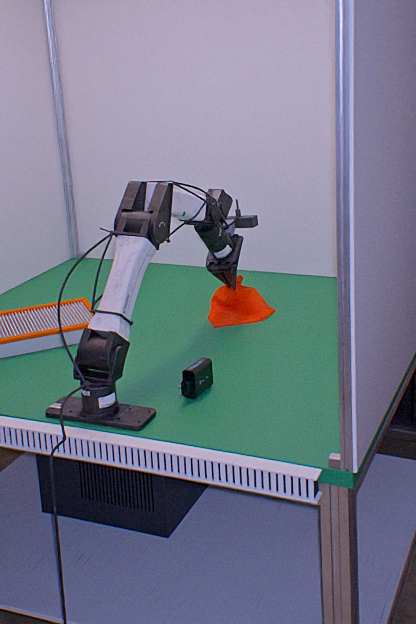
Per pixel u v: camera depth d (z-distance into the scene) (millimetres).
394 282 1525
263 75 2199
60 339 1892
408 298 1661
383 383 1487
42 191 2417
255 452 1407
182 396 1621
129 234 1608
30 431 1537
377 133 1325
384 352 1480
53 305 2039
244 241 2350
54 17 2393
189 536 1988
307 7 2109
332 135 2170
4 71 2236
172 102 2322
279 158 2243
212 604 1768
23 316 1990
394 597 1768
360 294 1290
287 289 2195
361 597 1769
